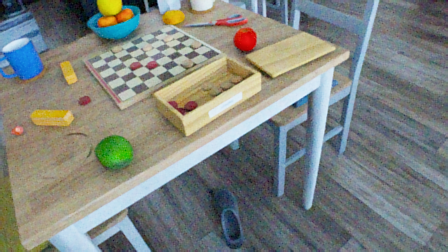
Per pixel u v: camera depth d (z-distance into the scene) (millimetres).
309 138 940
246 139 1556
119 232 1217
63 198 472
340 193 1249
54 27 3194
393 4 2694
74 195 475
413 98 1656
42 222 440
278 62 690
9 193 787
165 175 582
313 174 1050
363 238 1086
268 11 2815
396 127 1500
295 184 1311
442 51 2002
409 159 1337
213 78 679
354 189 1255
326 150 1440
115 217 765
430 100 1627
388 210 1159
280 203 1247
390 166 1321
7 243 678
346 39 2254
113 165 476
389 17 2485
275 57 709
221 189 1282
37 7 3934
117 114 630
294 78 660
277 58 704
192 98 630
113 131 589
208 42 838
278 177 1178
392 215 1140
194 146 546
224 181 1366
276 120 985
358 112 1619
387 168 1315
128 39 917
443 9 2532
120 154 471
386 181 1264
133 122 603
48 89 744
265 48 747
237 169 1412
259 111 617
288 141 1513
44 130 615
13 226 707
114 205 536
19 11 3766
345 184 1280
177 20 951
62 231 481
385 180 1268
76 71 799
